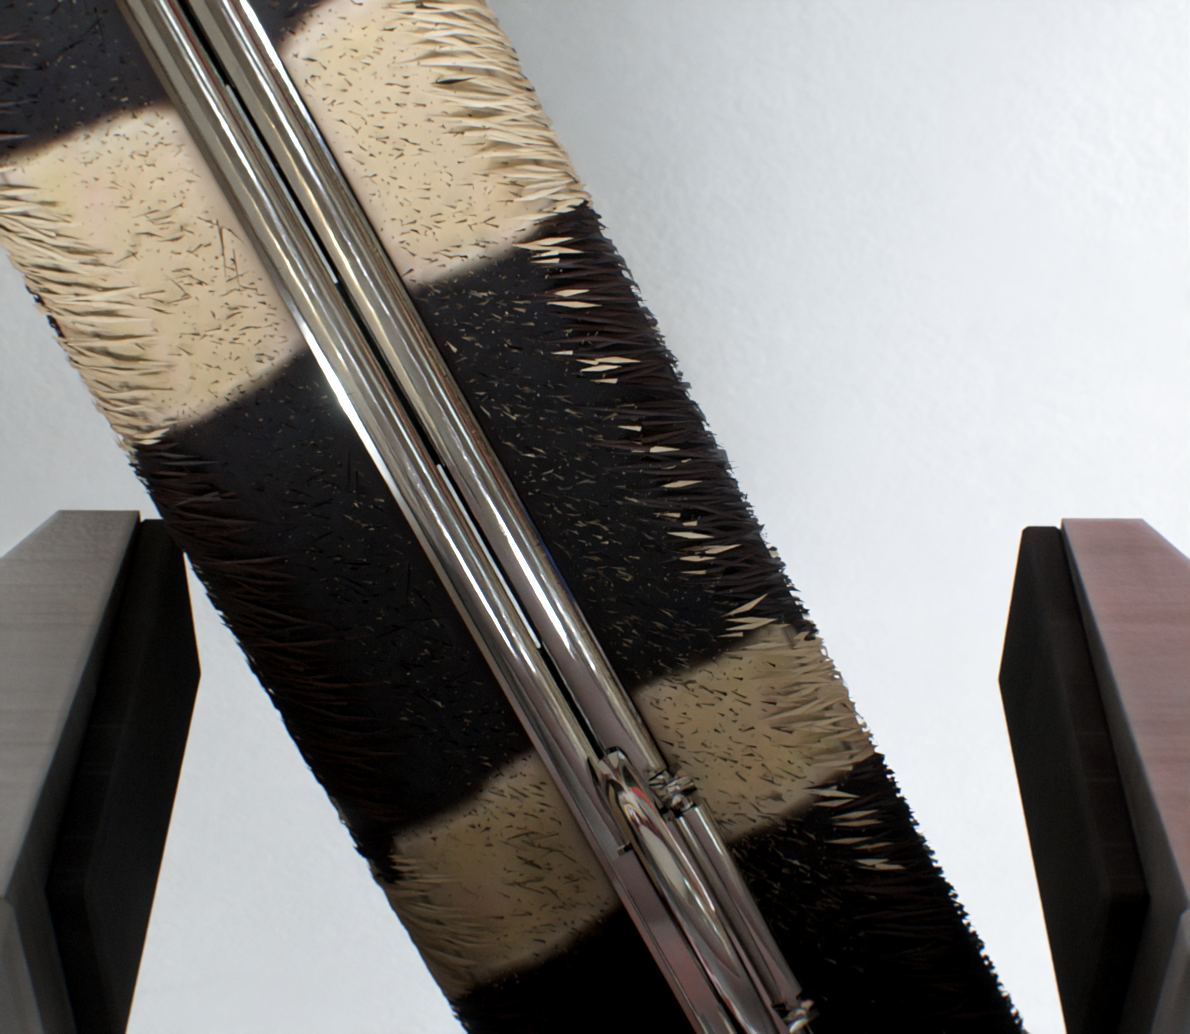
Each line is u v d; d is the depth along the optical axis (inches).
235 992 11.25
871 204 8.68
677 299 8.94
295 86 3.52
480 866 3.72
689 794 3.63
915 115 8.46
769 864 3.81
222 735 10.31
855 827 3.83
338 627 3.63
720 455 3.86
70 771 3.88
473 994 3.81
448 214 3.56
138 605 4.25
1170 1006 3.43
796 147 8.55
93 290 3.50
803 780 3.80
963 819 10.43
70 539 4.35
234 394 3.54
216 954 11.11
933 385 9.12
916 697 10.03
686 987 3.74
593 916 3.75
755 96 8.44
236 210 3.58
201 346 3.53
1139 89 8.37
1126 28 8.24
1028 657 4.38
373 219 3.55
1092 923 3.80
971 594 9.70
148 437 3.56
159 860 4.28
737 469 9.39
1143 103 8.40
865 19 8.26
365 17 3.50
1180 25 8.22
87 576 4.24
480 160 3.57
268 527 3.59
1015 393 9.13
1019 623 4.48
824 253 8.80
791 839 3.76
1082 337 8.97
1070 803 3.98
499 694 3.68
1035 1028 11.18
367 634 3.63
